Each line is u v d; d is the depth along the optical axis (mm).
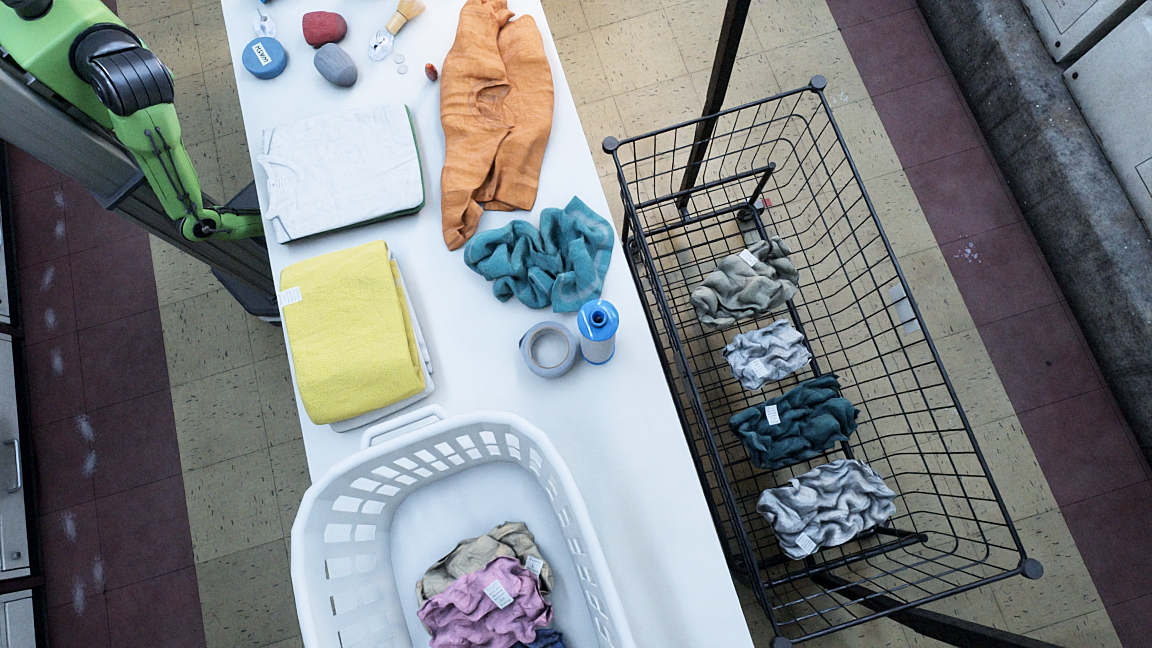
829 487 1579
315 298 1233
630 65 2429
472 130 1384
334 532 1248
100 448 2189
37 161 2462
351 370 1182
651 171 2324
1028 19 2122
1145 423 1973
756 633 1951
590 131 2373
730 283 1706
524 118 1388
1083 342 2104
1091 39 1979
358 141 1393
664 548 1210
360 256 1256
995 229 2208
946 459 2040
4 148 2483
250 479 2138
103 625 2054
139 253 2351
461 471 1258
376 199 1350
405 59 1488
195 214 1353
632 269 2084
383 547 1207
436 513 1242
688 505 1226
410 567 1222
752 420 1626
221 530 2104
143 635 2041
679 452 1250
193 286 2310
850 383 2111
